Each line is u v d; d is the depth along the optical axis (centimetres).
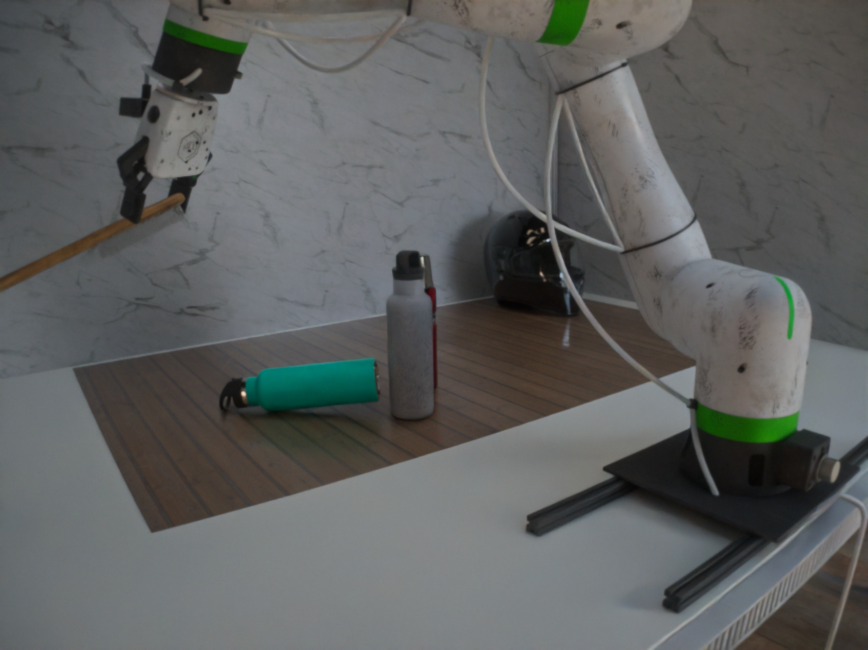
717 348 73.2
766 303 68.8
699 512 75.0
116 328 144.3
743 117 155.6
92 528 72.7
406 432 102.4
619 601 59.6
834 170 138.2
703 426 76.5
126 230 79.1
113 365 139.7
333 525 75.4
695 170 170.5
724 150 162.0
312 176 166.1
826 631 156.6
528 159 206.7
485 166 197.4
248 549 70.1
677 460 83.5
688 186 173.2
